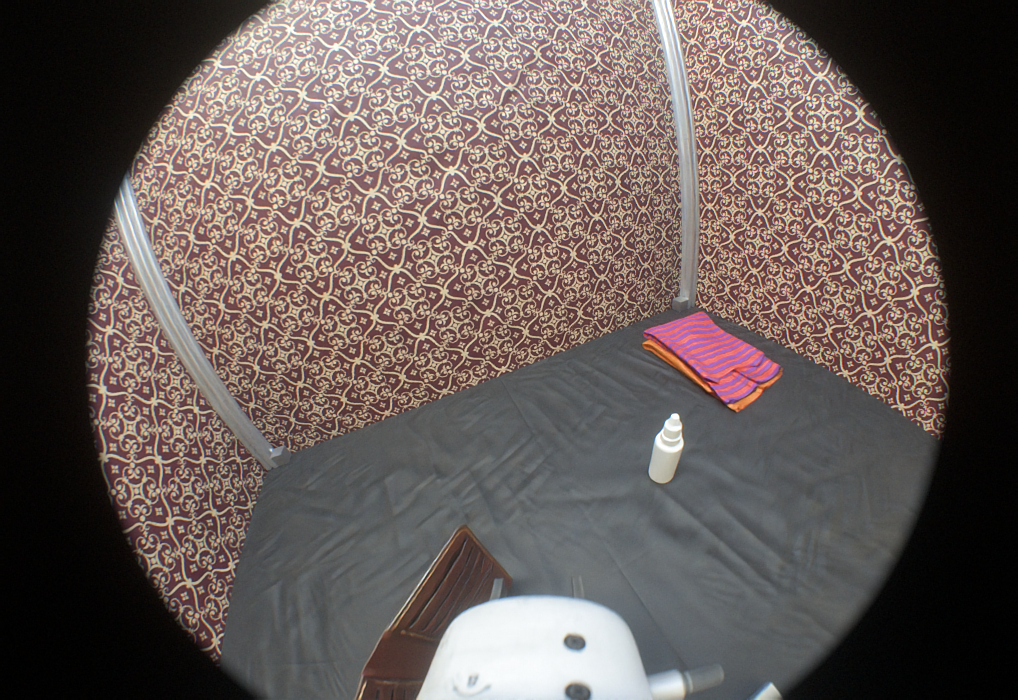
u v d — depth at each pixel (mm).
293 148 251
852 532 143
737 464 270
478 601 164
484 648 59
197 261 248
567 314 528
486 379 528
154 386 203
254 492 343
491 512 300
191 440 249
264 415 388
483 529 282
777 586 146
